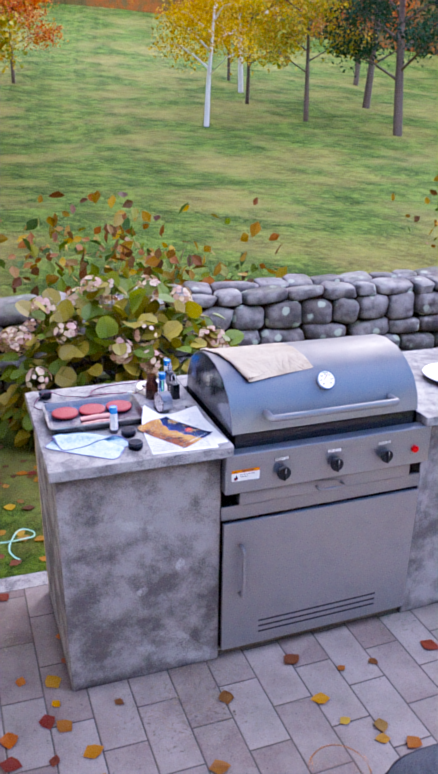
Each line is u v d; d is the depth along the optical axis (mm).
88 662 2482
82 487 2236
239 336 4489
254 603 2622
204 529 2453
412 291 5555
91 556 2335
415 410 2606
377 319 5463
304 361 2533
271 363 2498
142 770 2205
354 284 5398
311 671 2626
